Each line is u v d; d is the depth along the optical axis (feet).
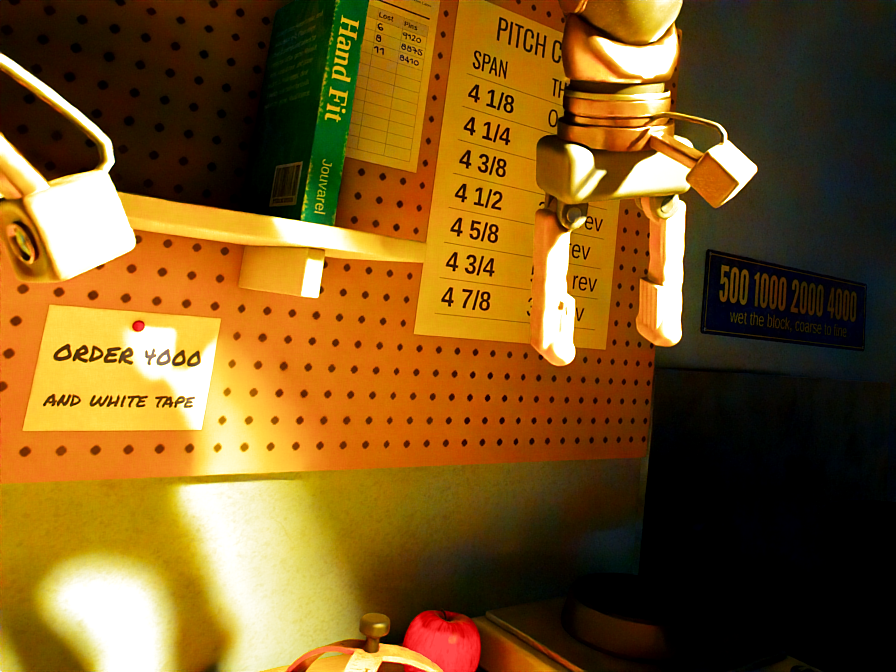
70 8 2.176
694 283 3.926
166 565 2.306
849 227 4.928
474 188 3.018
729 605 3.883
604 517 3.440
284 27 2.409
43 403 2.080
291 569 2.542
